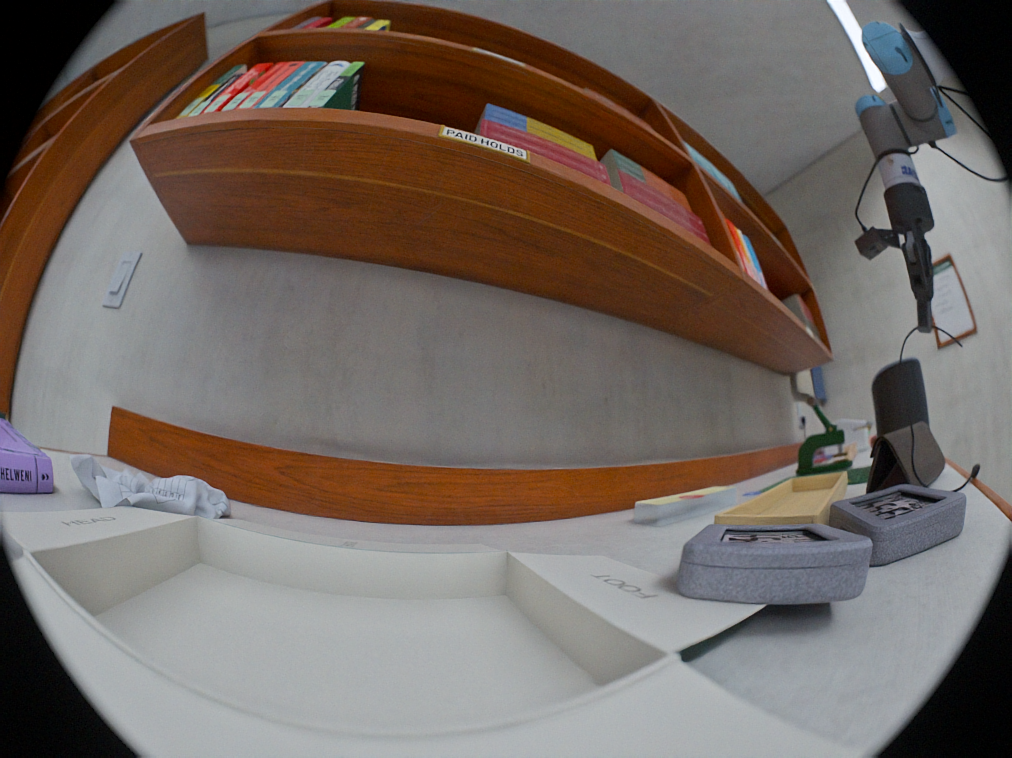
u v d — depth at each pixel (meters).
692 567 0.104
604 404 0.544
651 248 0.392
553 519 0.429
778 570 0.076
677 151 0.499
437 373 0.443
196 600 0.066
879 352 0.891
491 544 0.296
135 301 0.251
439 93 0.417
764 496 0.285
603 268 0.451
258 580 0.116
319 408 0.366
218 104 0.178
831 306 1.231
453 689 0.071
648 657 0.060
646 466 0.522
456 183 0.303
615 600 0.102
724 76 0.910
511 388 0.482
